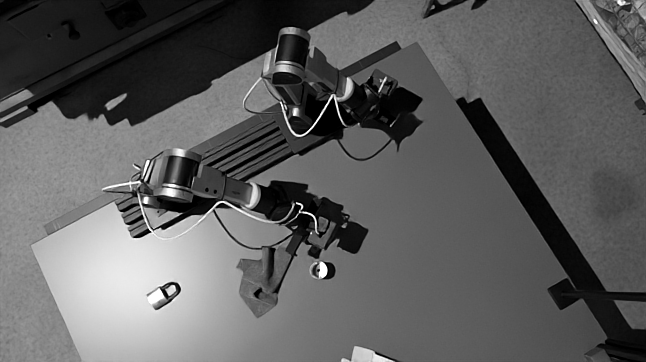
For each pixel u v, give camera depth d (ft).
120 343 4.297
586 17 7.684
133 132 7.274
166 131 7.281
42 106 7.340
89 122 7.298
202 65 7.484
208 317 4.344
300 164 4.616
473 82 7.464
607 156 7.258
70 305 4.355
